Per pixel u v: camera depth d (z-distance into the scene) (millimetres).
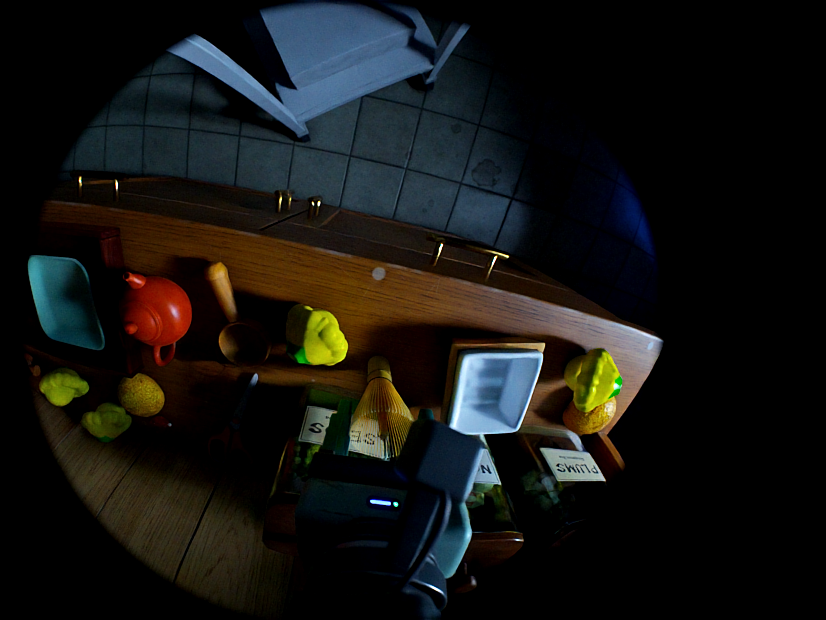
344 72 654
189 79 847
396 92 835
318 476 166
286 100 693
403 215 1007
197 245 293
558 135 832
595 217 934
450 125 864
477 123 852
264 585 302
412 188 964
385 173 950
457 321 307
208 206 470
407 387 352
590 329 297
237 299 317
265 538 252
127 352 337
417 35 596
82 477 349
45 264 303
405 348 327
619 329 293
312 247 285
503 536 232
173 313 276
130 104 883
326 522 137
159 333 277
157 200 442
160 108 893
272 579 311
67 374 362
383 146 913
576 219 948
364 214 883
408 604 87
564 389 336
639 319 1087
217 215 409
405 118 868
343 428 221
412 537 102
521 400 292
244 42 788
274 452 429
